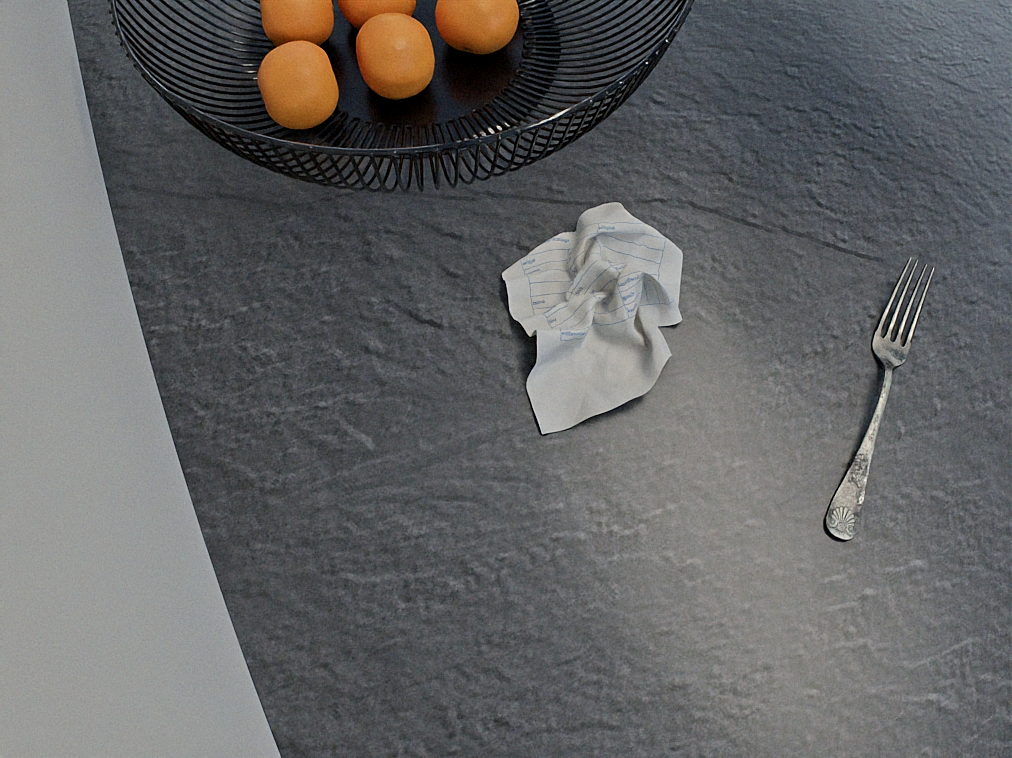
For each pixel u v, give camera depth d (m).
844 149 0.554
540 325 0.488
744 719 0.416
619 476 0.465
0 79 0.365
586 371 0.488
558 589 0.442
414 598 0.439
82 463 0.308
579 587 0.442
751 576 0.444
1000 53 0.599
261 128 0.536
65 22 0.574
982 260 0.523
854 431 0.476
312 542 0.449
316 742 0.410
